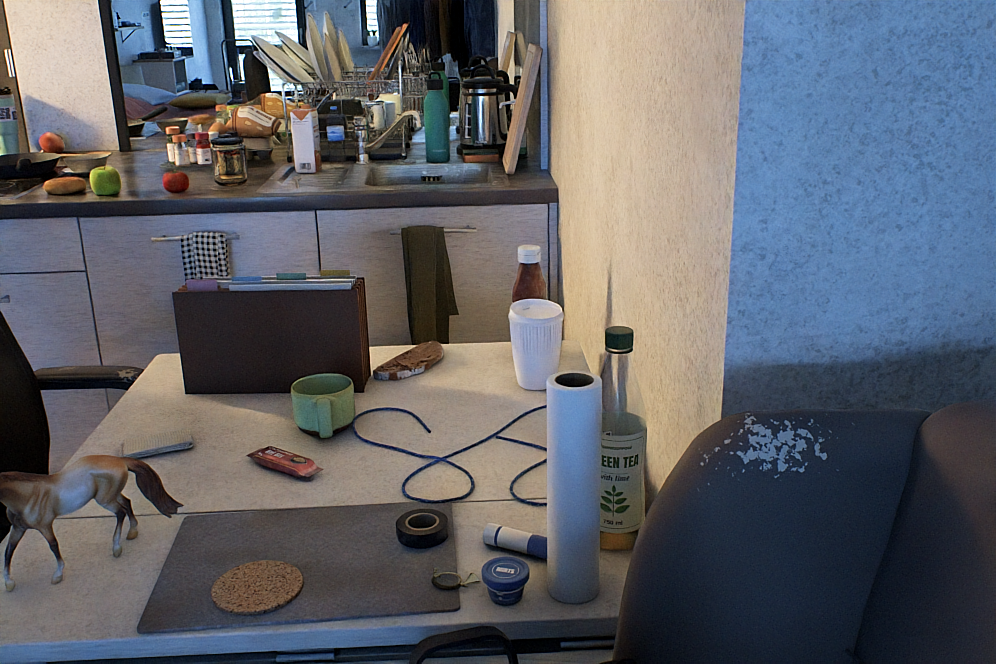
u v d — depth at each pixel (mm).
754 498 778
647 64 1286
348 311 1579
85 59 3146
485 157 2861
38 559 1151
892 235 924
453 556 1133
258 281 1595
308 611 1036
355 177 2665
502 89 2944
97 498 1113
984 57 874
